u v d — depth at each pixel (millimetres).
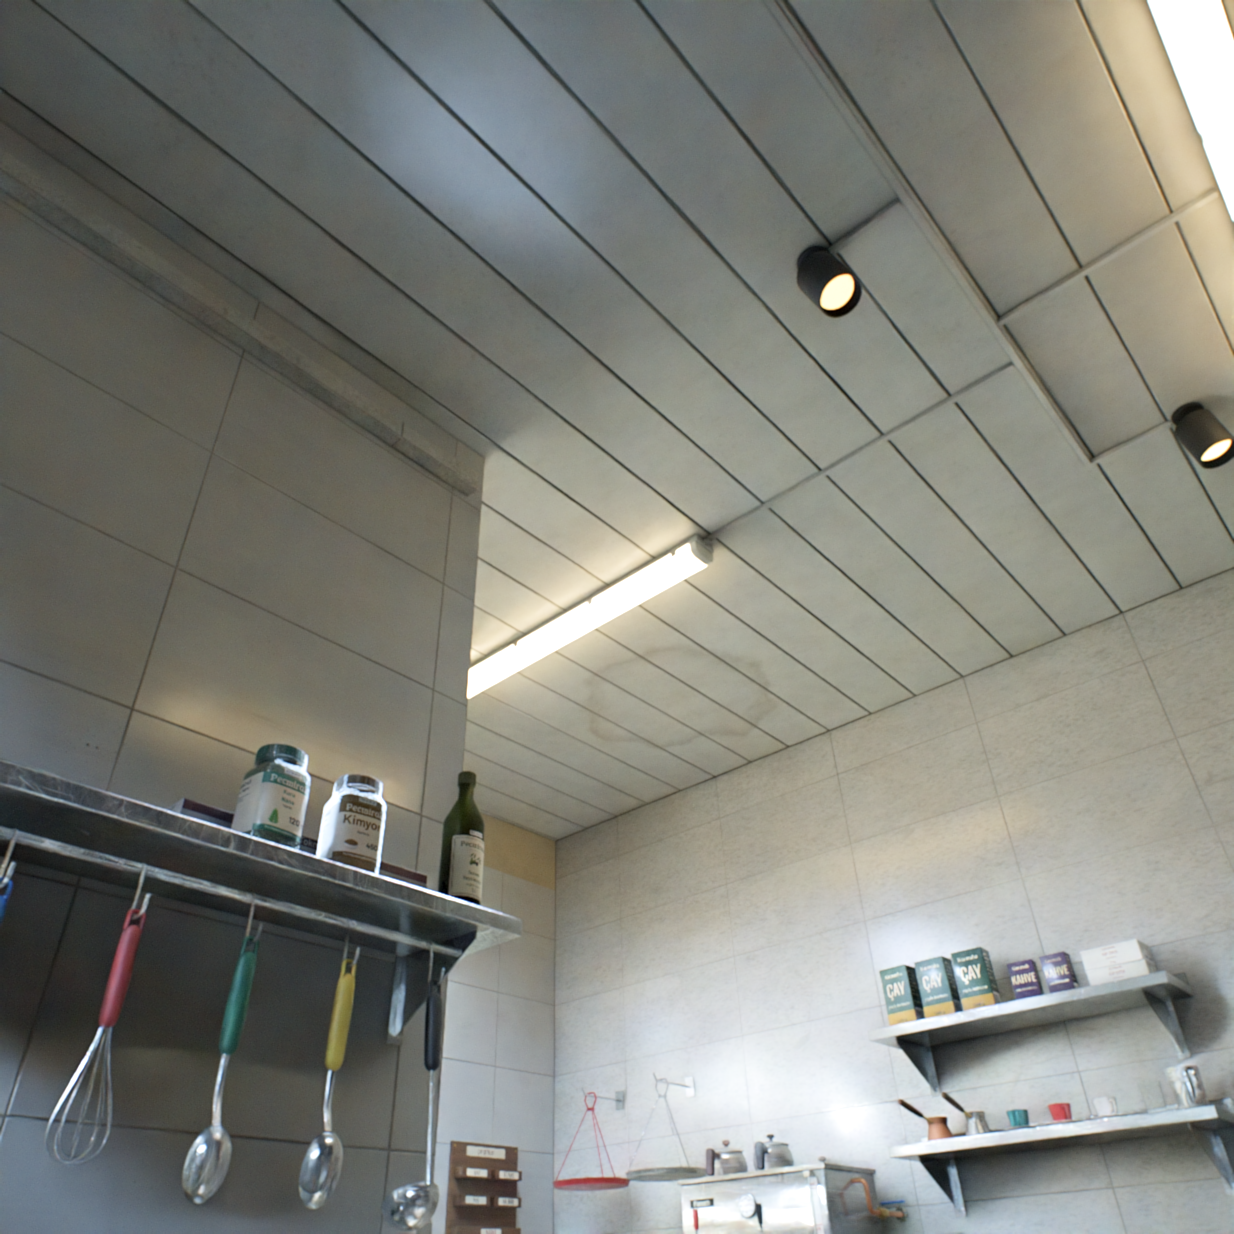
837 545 2983
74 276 1829
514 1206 3672
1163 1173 2588
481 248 2107
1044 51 1808
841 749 3885
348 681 1924
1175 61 1777
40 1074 1247
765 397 2483
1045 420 2579
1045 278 2216
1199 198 2056
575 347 2334
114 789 1476
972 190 2033
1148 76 1852
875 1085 3213
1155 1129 2504
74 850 1221
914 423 2551
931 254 2155
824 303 2074
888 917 3438
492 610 3204
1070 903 3041
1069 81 1855
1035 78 1848
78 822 1225
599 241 2103
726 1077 3604
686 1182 3122
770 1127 3401
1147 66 1837
